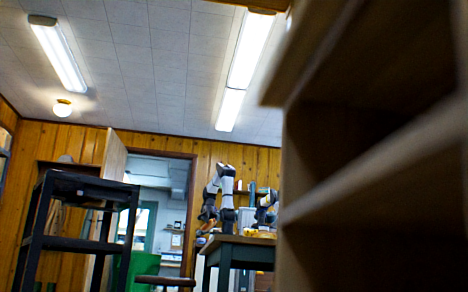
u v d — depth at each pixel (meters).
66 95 4.759
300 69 0.803
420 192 0.532
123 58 3.861
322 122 0.923
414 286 0.856
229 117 4.828
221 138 5.770
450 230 0.796
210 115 5.012
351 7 0.575
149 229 9.046
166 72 4.059
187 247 5.392
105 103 4.897
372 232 0.873
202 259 4.857
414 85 0.830
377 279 0.849
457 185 0.487
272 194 3.146
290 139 0.902
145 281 2.261
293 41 0.714
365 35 0.682
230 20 3.187
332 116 0.931
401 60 0.746
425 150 0.357
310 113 0.925
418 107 0.923
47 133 5.537
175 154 5.693
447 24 0.639
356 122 0.935
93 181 2.715
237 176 5.747
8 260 5.073
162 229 9.082
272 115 4.874
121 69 4.068
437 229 0.796
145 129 5.647
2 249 5.095
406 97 0.882
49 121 5.555
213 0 2.765
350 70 0.793
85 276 4.335
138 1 3.050
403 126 0.949
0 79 4.483
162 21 3.264
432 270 0.870
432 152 0.385
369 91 0.868
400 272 0.859
